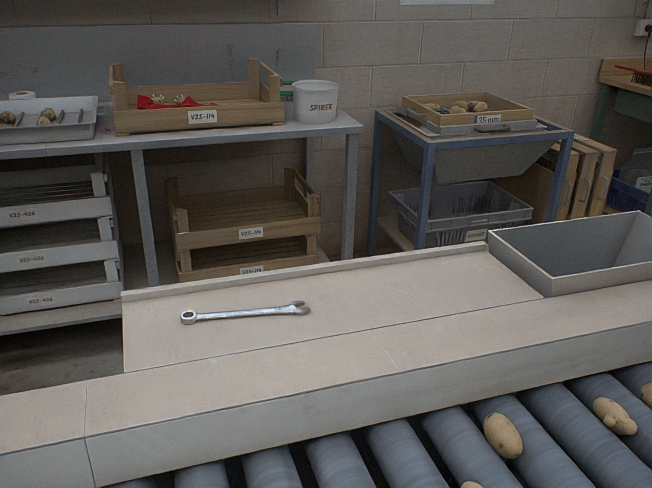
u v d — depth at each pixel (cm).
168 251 269.6
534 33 294.9
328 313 79.1
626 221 105.6
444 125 243.0
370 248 312.8
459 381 72.4
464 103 269.4
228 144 270.8
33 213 205.7
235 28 246.8
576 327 77.2
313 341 73.3
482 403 77.3
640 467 66.4
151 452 62.1
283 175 286.4
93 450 59.6
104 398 63.4
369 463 87.1
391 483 67.1
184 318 75.8
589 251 106.0
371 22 266.3
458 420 72.5
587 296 84.3
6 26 222.9
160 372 67.4
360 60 272.7
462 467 67.7
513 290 85.4
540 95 312.5
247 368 68.4
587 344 77.0
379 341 73.6
